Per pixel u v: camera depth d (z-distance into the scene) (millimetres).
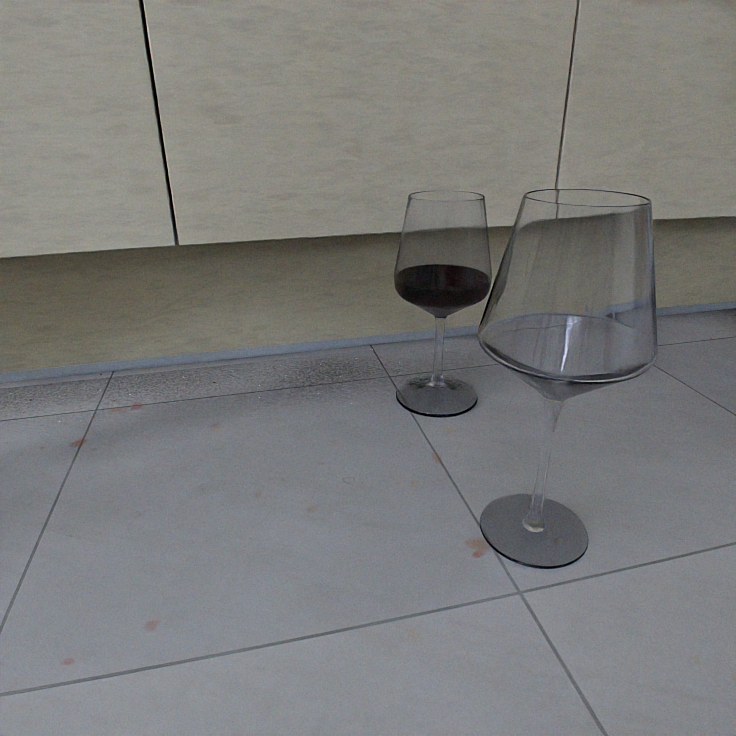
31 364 589
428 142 525
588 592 323
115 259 564
